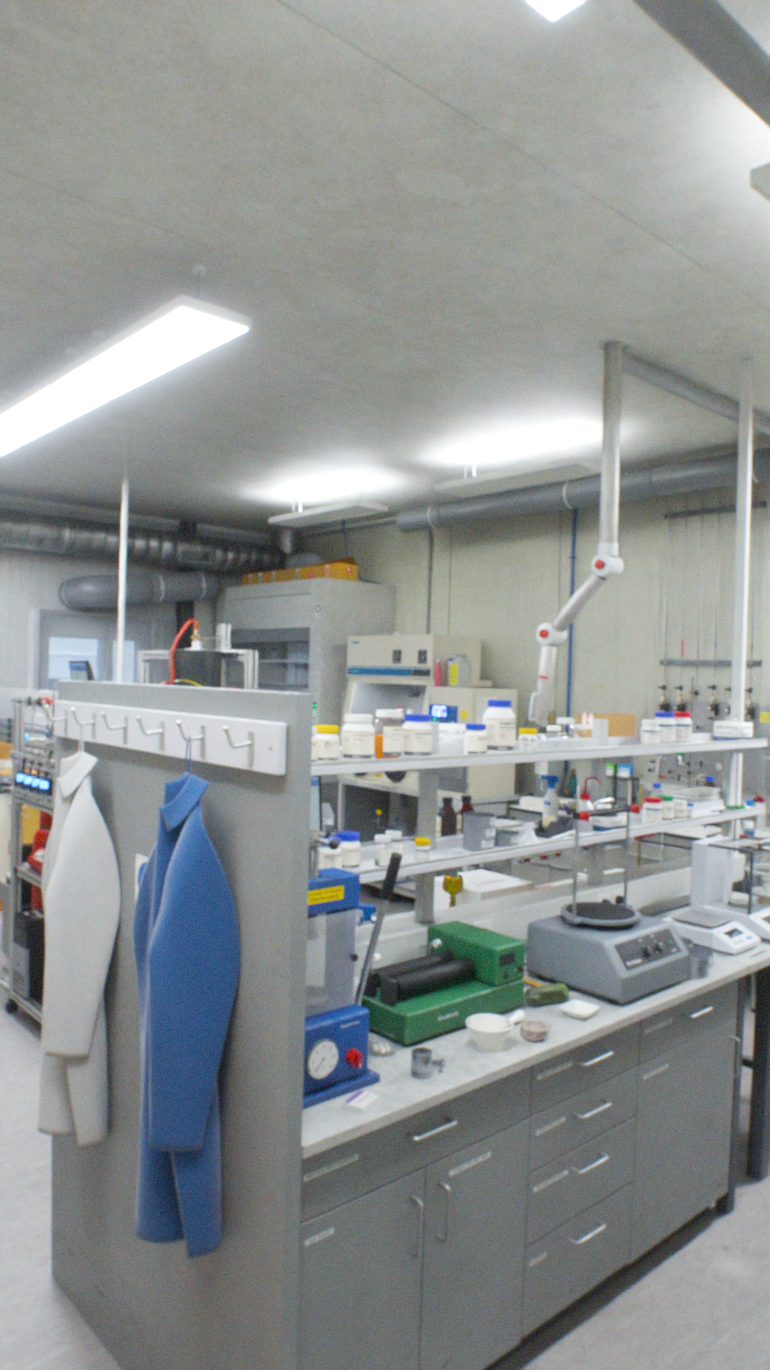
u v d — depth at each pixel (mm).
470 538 7756
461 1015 2370
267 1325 1778
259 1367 1799
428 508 7486
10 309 3746
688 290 3387
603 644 6720
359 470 6580
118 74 2224
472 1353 2168
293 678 9549
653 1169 2695
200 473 6819
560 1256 2395
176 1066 1823
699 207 2785
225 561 8887
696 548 6156
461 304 3595
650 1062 2660
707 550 6094
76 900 2263
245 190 2774
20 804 4665
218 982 1854
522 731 2993
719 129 2378
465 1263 2139
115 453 6248
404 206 2847
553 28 2023
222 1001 1854
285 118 2399
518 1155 2259
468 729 2782
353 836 2471
